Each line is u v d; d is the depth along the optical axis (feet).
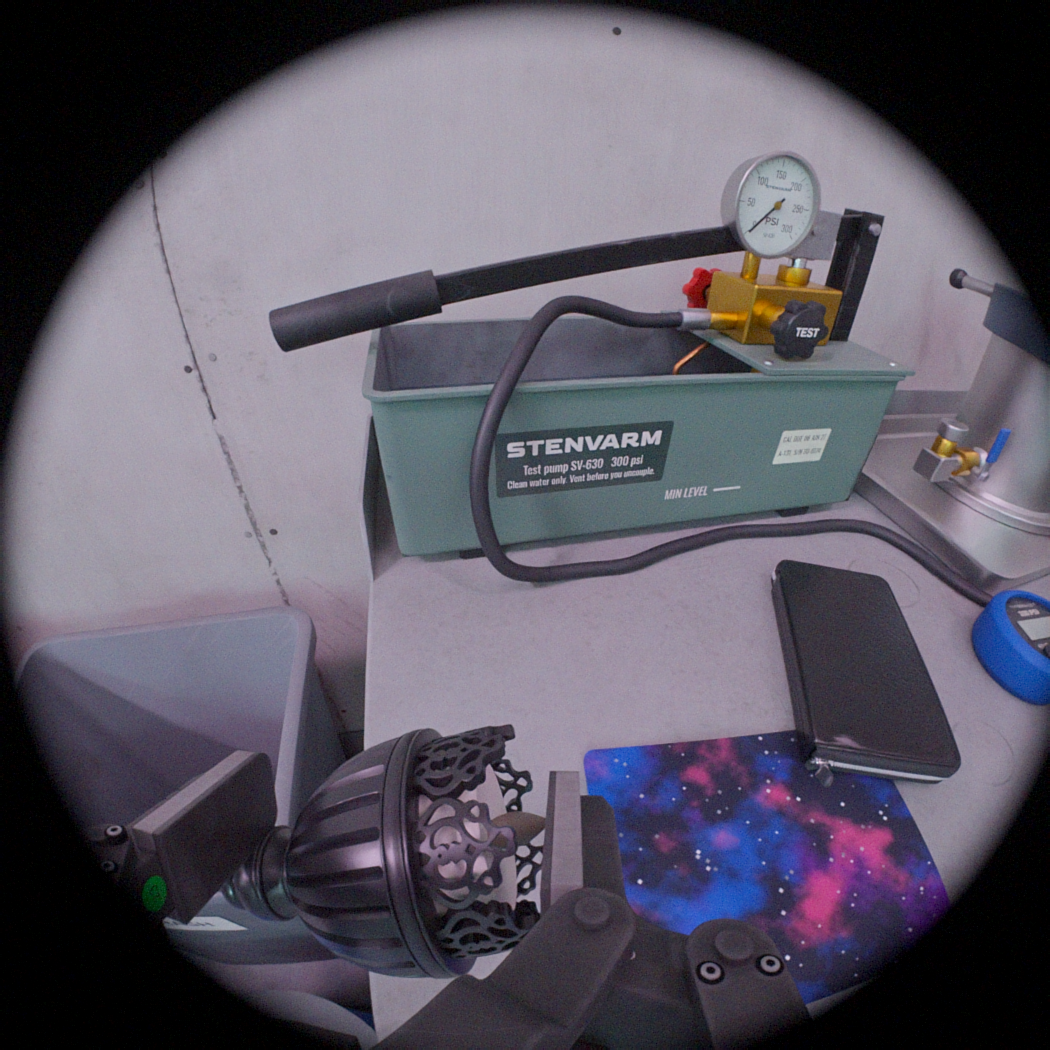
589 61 1.143
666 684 0.953
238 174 1.119
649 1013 0.173
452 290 1.050
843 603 1.042
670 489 1.230
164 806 0.268
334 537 1.924
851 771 0.771
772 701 0.924
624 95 1.220
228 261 1.250
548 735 0.858
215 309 1.317
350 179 1.209
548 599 1.131
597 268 1.093
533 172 1.309
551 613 1.096
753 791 0.770
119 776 1.790
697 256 1.126
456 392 0.925
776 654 1.019
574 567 1.163
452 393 0.924
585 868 0.254
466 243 1.392
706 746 0.837
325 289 1.372
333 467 1.737
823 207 1.542
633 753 0.825
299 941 1.624
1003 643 0.912
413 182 1.254
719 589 1.177
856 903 0.620
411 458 1.002
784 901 0.632
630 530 1.360
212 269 1.249
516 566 1.067
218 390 1.464
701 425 1.129
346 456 1.724
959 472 1.471
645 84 1.208
